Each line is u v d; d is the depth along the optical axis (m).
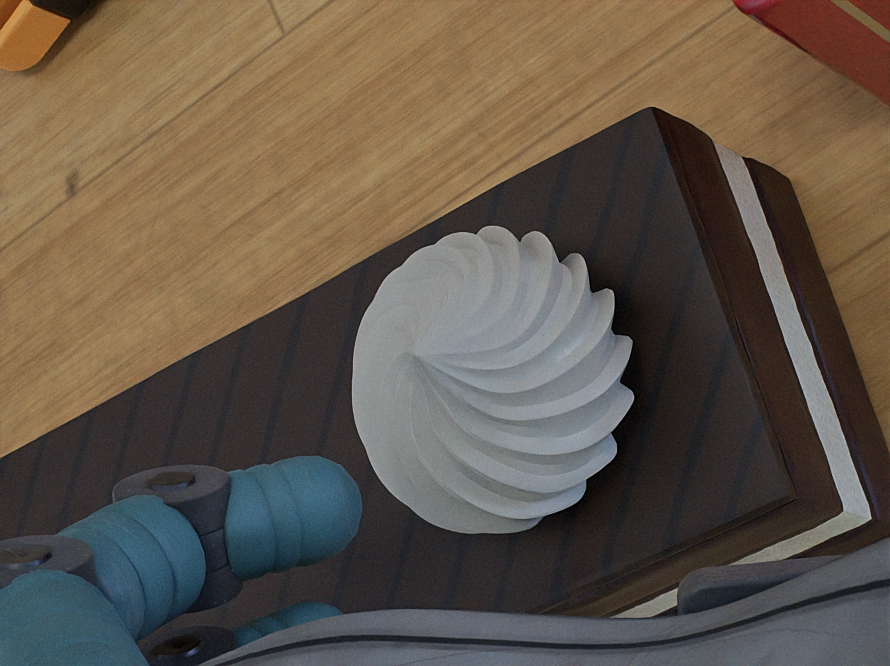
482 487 0.276
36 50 0.394
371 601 0.299
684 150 0.292
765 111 0.327
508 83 0.350
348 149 0.364
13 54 0.392
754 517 0.275
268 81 0.374
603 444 0.278
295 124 0.370
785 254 0.307
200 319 0.374
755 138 0.327
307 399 0.309
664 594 0.297
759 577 0.174
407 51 0.361
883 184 0.316
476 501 0.275
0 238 0.400
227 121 0.377
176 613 0.243
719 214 0.292
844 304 0.316
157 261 0.380
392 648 0.174
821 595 0.159
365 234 0.360
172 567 0.240
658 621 0.170
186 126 0.382
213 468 0.253
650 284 0.285
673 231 0.285
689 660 0.161
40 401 0.389
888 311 0.313
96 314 0.385
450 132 0.354
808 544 0.296
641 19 0.340
